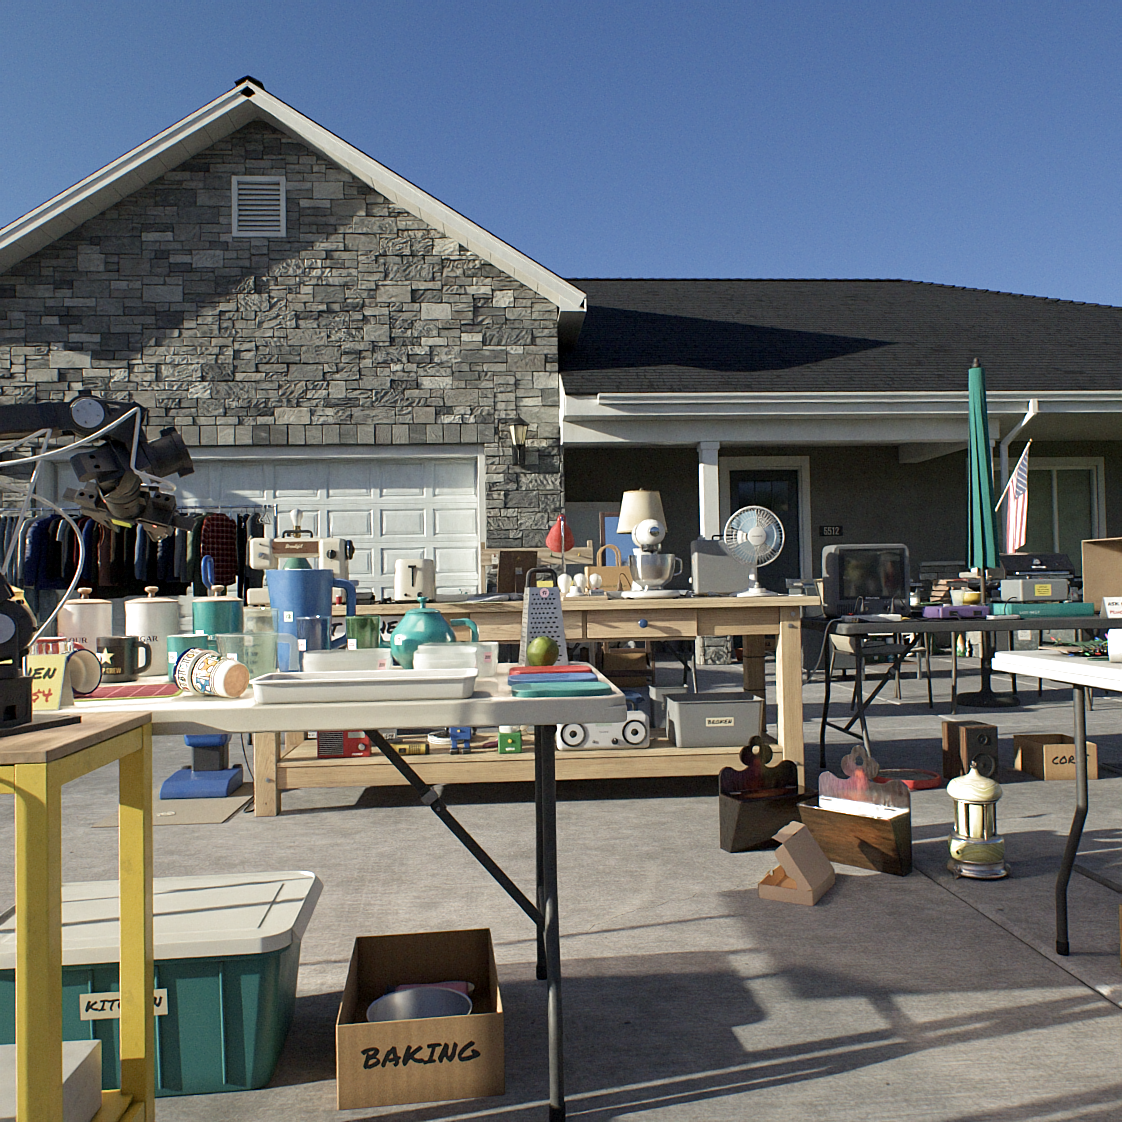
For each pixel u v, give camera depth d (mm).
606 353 12021
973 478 7006
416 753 4055
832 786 3217
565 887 2941
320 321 10955
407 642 2167
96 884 2094
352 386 10944
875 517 13135
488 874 3088
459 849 3387
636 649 8116
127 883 1499
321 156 10994
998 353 12318
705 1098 1726
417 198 10620
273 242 10925
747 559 4181
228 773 4421
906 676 9041
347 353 10958
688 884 2948
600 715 1607
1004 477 11092
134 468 1392
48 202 10336
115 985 1735
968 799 2950
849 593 4391
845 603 4393
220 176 10916
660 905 2761
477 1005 2110
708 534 10779
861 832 3024
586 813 3883
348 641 2038
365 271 10988
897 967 2290
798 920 2619
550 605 2260
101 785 4627
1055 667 2138
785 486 13114
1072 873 2986
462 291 11054
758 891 2812
